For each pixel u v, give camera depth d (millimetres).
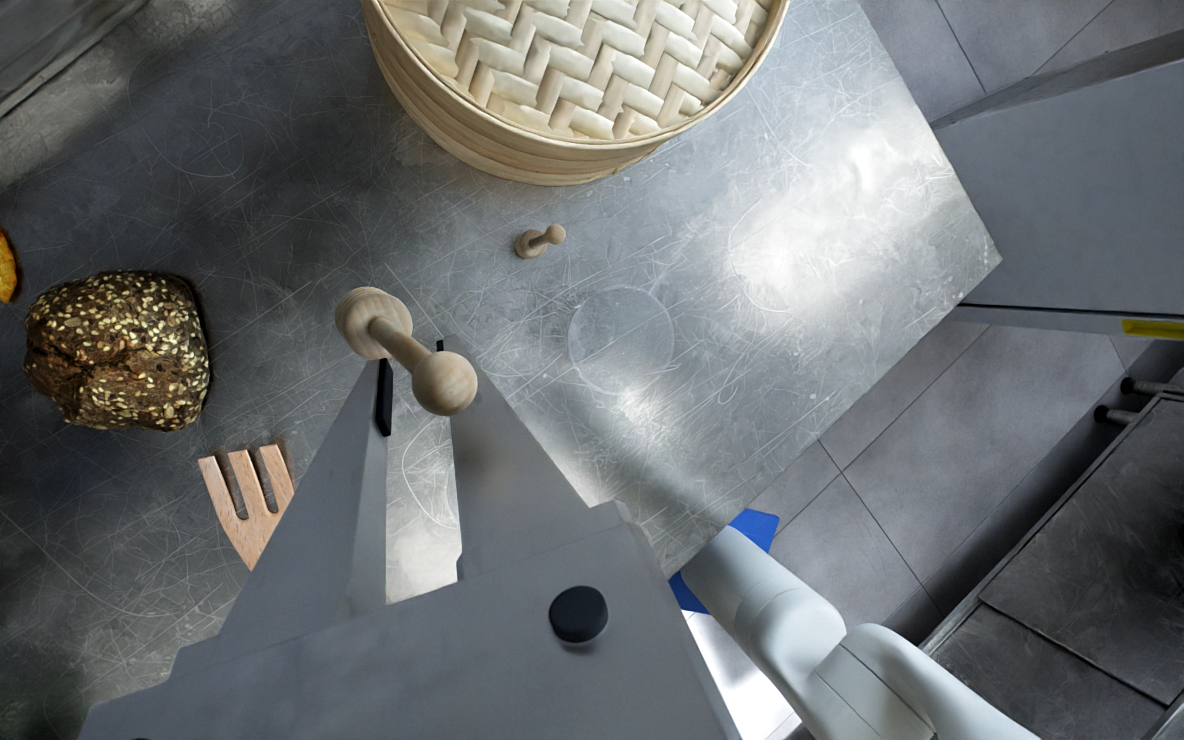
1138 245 1039
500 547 93
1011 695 1368
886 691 464
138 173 416
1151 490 1488
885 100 548
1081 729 1230
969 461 1730
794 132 530
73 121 402
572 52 340
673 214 514
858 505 1654
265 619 91
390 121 451
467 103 332
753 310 543
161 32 407
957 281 592
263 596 98
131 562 447
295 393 460
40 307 389
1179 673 1173
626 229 506
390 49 347
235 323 444
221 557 463
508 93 344
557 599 66
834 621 585
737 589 641
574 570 72
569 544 75
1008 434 1753
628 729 55
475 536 100
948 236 583
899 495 1684
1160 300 1045
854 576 1684
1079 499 1598
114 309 391
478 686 62
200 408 440
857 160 549
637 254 511
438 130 420
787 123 528
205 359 431
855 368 577
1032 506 1814
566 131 359
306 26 429
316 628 87
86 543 438
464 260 478
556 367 507
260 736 62
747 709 1657
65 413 411
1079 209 1107
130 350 395
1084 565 1459
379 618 72
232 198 432
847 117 541
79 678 448
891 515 1686
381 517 126
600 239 502
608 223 501
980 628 1535
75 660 446
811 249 549
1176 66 874
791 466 1586
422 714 60
